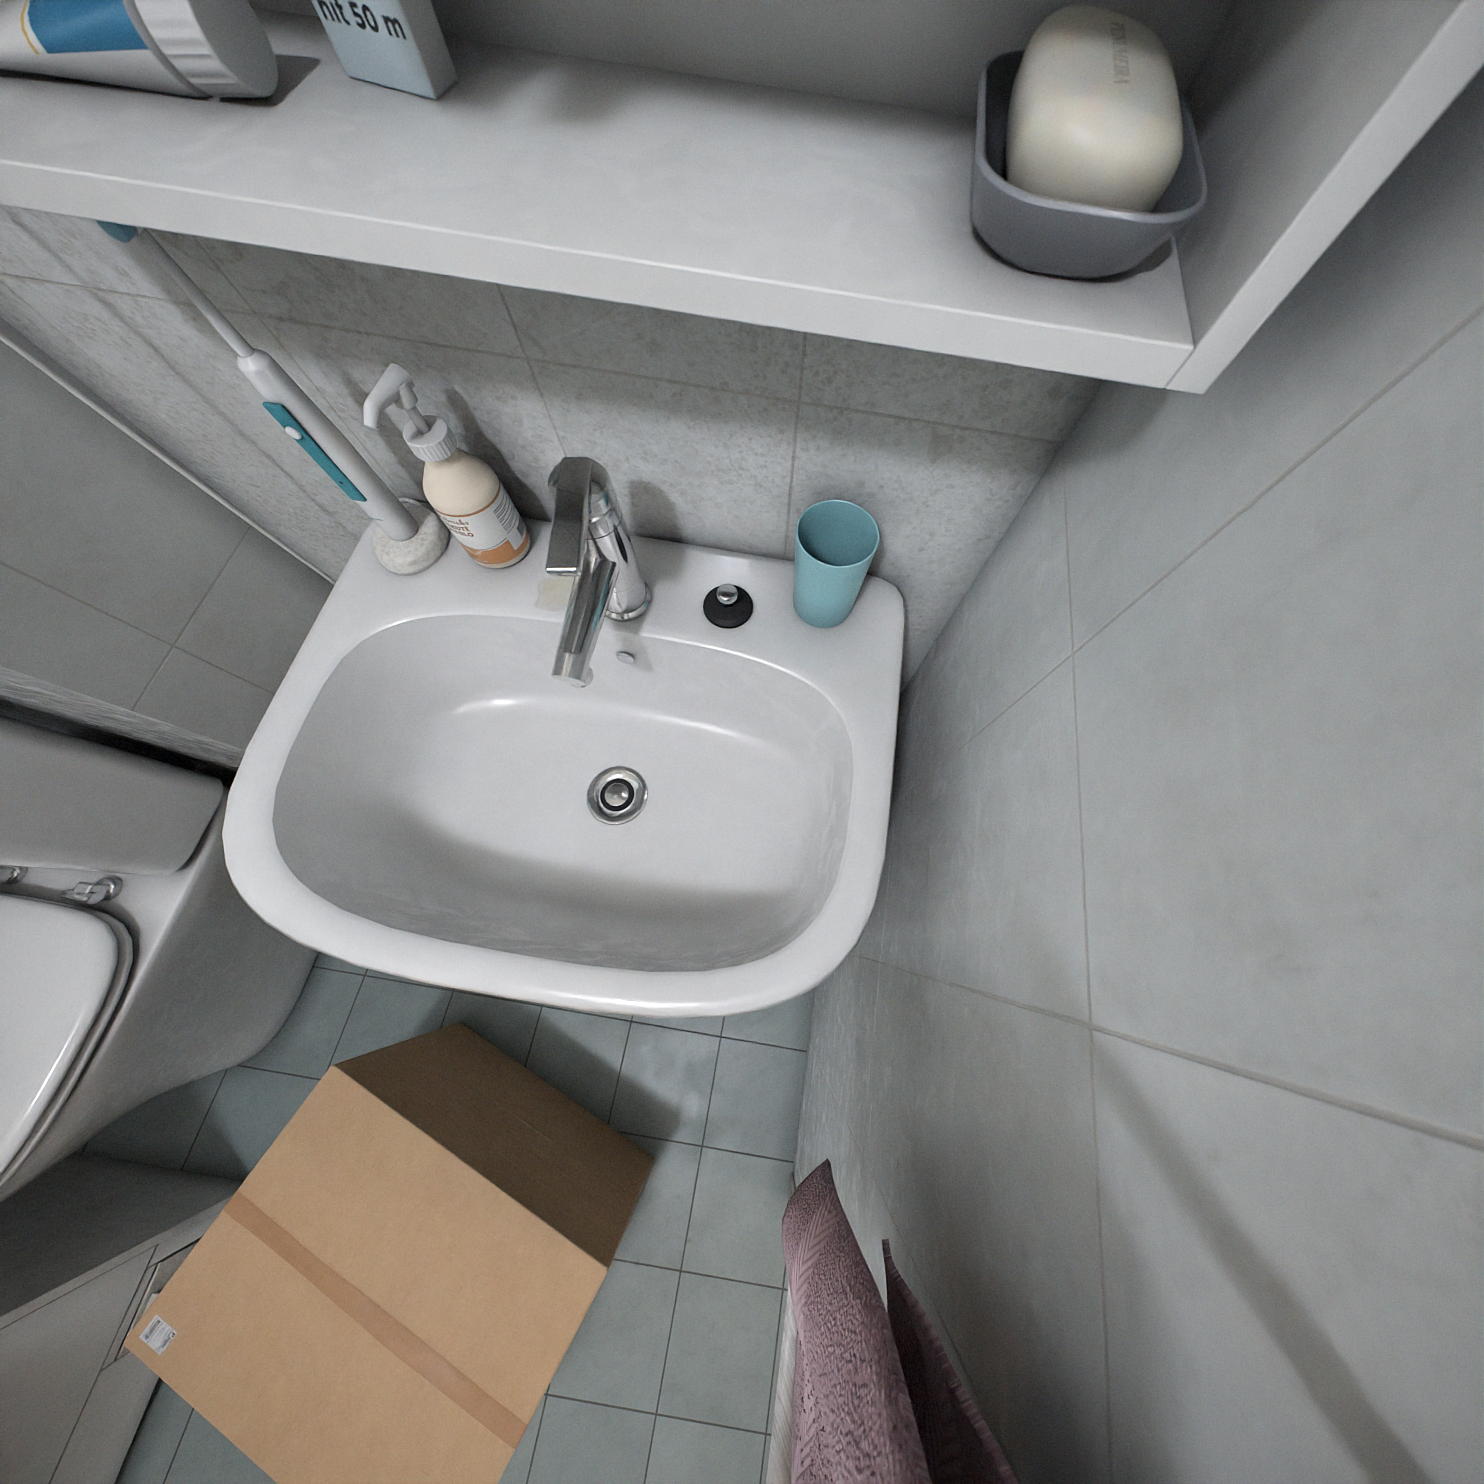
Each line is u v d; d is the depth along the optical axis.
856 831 0.424
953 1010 0.389
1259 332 0.204
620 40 0.220
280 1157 0.720
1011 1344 0.255
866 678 0.471
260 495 0.558
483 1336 0.668
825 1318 0.261
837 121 0.218
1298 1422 0.133
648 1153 1.030
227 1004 0.924
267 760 0.420
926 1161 0.393
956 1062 0.369
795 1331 0.947
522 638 0.511
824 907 0.405
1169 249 0.197
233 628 0.602
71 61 0.190
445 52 0.205
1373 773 0.140
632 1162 0.968
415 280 0.328
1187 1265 0.170
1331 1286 0.131
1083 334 0.180
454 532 0.449
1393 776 0.136
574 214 0.187
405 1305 0.674
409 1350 0.658
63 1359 0.737
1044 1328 0.234
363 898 0.423
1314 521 0.169
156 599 0.526
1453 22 0.114
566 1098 1.047
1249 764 0.178
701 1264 0.976
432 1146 0.732
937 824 0.495
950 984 0.402
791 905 0.489
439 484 0.409
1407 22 0.123
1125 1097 0.208
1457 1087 0.114
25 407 0.421
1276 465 0.186
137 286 0.361
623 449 0.425
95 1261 0.755
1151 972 0.206
